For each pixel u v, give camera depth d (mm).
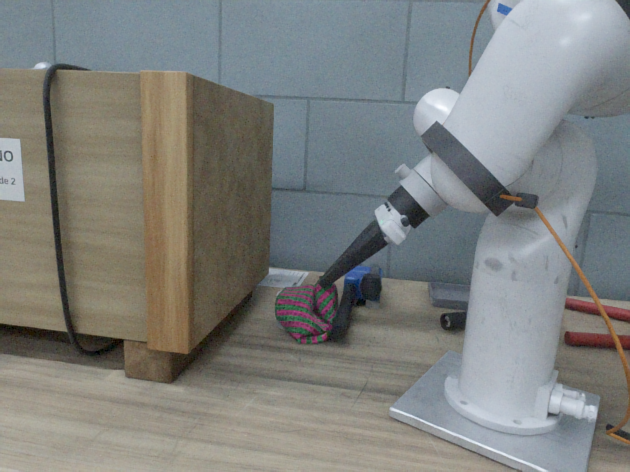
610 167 908
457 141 392
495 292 456
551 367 468
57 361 572
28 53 1052
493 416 467
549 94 329
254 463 412
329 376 574
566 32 313
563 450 434
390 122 957
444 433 457
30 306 543
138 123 478
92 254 516
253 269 727
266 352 629
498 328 458
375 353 645
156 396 508
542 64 327
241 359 605
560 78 321
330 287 711
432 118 568
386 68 937
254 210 706
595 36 306
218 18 970
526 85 338
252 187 685
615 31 308
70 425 449
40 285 535
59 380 529
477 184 378
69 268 525
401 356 640
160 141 461
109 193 498
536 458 420
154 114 456
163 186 470
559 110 331
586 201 437
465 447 446
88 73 476
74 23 1021
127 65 1021
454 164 388
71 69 504
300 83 970
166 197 472
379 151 972
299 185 1013
